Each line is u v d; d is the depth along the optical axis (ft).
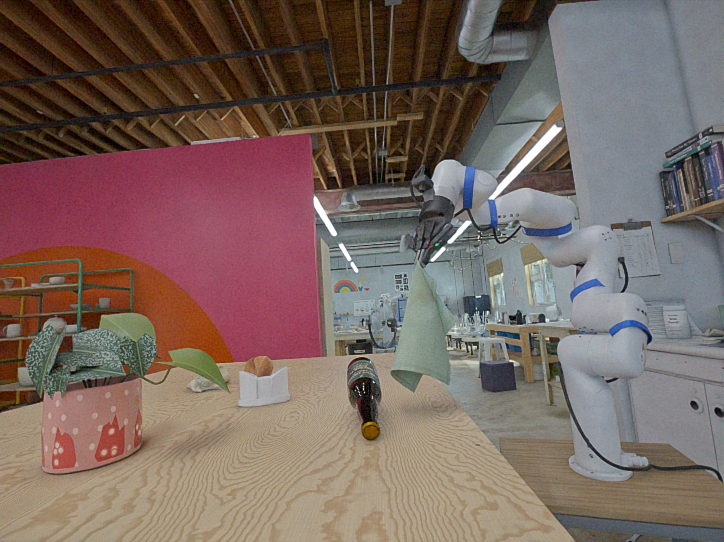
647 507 2.009
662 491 2.161
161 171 11.040
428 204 2.443
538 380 15.555
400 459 1.491
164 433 2.076
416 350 2.042
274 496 1.244
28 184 11.270
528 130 11.504
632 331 2.328
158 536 1.040
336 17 9.290
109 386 1.669
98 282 10.701
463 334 28.592
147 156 11.135
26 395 10.392
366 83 12.076
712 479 2.245
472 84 11.856
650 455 2.667
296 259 10.425
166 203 10.894
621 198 6.277
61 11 7.847
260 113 11.719
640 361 2.282
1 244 11.062
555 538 0.913
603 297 2.589
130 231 10.849
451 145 15.624
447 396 2.520
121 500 1.277
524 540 0.915
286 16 8.158
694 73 6.244
